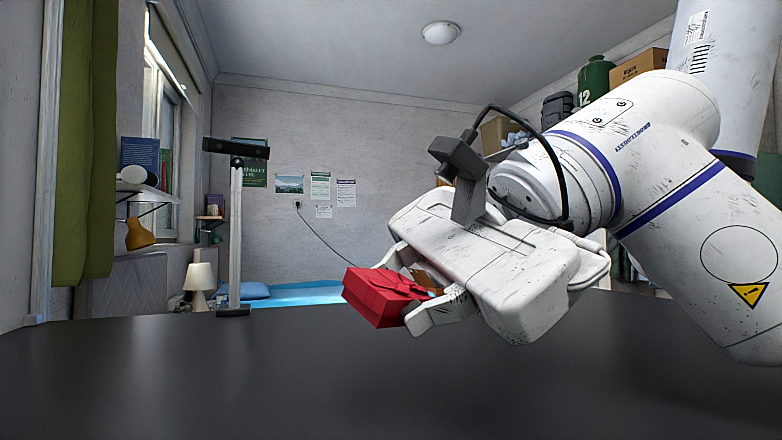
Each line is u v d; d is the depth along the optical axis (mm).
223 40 3014
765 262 256
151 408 312
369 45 3099
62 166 851
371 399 328
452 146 262
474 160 269
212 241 3022
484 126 4369
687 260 282
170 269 2302
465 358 440
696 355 448
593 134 297
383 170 4131
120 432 273
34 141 644
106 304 1314
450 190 358
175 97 2731
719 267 269
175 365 419
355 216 4004
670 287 305
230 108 3663
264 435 268
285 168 3800
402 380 372
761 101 380
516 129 4163
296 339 526
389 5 2570
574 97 3660
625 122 300
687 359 433
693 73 401
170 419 292
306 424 284
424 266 335
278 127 3799
